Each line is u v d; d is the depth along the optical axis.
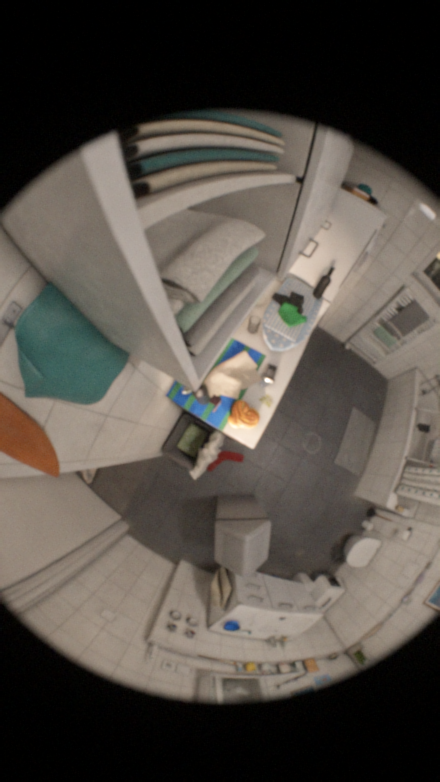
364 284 1.138
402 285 0.832
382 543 1.139
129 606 0.644
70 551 0.710
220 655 0.370
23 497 0.708
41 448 0.237
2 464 0.176
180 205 0.076
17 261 0.073
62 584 0.432
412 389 1.381
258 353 0.988
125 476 1.689
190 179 0.069
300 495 1.675
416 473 0.955
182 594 0.983
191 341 0.278
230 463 1.740
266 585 1.048
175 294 0.197
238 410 0.882
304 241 0.361
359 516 1.599
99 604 0.497
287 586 1.090
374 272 0.952
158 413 0.995
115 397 0.563
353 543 1.199
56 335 0.224
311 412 1.844
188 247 0.182
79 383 0.342
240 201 0.228
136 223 0.056
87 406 0.445
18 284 0.104
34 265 0.108
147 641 0.367
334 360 1.972
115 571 0.933
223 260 0.198
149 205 0.059
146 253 0.079
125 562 1.118
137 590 0.862
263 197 0.200
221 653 0.393
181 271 0.173
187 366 0.249
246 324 1.027
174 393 0.939
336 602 0.987
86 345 0.309
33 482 0.947
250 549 0.839
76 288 0.142
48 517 0.801
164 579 1.172
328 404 1.864
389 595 0.506
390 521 1.245
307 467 1.733
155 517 1.612
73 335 0.263
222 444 1.705
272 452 1.763
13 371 0.175
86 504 1.345
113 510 1.587
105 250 0.065
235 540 0.885
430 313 0.777
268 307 0.986
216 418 0.917
